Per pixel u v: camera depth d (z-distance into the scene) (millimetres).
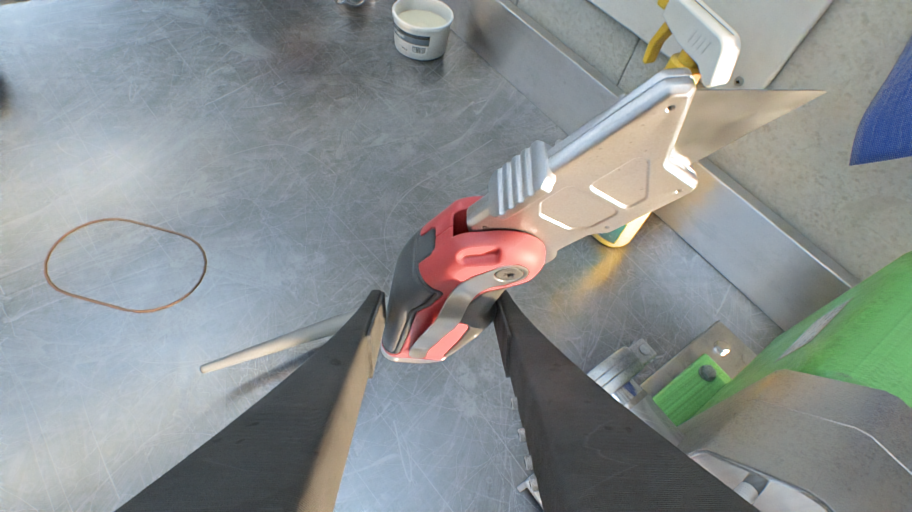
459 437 443
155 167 570
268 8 792
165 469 394
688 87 75
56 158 557
